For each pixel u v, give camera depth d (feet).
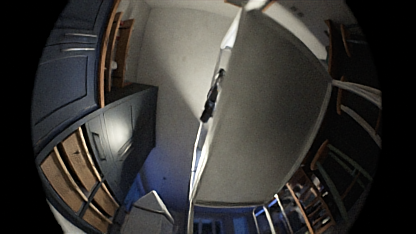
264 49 1.175
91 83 1.484
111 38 2.323
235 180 2.078
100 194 1.809
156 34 5.084
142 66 5.802
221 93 1.413
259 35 1.102
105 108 2.187
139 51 5.315
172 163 8.726
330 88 1.209
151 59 5.684
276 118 1.557
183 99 6.719
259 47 1.169
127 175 3.778
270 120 1.568
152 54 5.568
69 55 0.536
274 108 1.493
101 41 1.314
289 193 5.927
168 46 5.455
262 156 1.846
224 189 2.197
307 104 1.459
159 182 9.883
